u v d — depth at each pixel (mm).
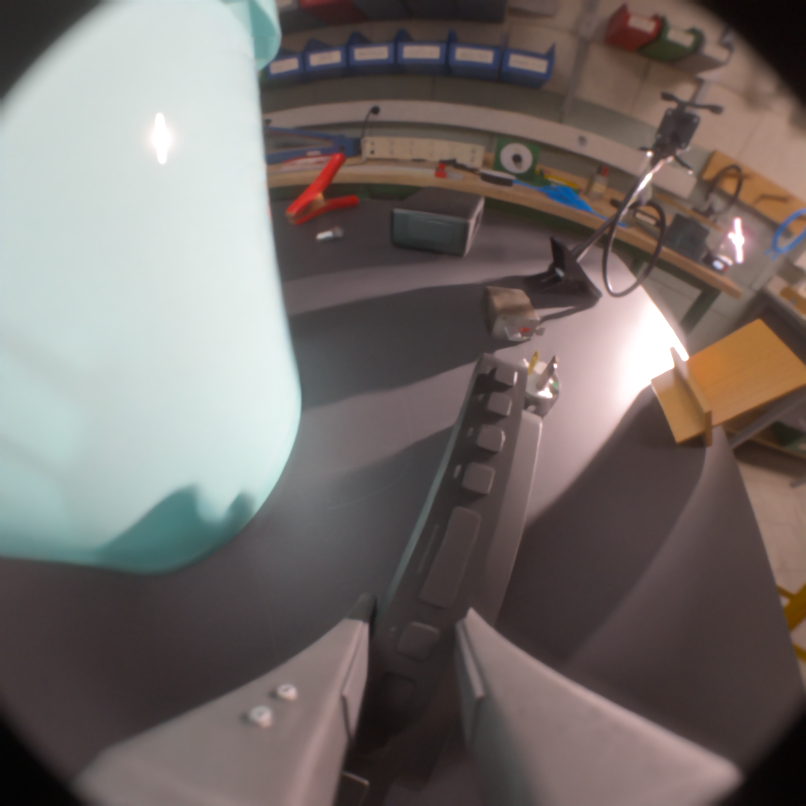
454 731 92
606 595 134
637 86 455
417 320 276
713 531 149
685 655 99
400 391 224
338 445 195
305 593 138
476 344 260
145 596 118
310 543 156
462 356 249
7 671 63
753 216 562
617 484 180
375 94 722
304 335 259
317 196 432
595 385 239
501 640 52
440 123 756
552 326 288
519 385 116
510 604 136
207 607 124
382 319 275
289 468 183
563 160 771
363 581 145
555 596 137
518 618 131
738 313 882
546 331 281
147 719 75
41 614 90
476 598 89
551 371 153
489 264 365
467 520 83
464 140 826
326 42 558
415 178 575
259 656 112
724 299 876
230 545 149
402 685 54
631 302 357
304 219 446
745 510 156
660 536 153
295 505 169
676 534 152
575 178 798
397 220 341
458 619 66
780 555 737
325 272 332
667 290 1004
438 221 326
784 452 1149
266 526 159
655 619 118
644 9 286
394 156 833
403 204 339
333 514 167
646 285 1040
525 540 160
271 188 673
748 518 151
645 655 105
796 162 361
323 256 361
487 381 116
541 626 127
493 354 253
